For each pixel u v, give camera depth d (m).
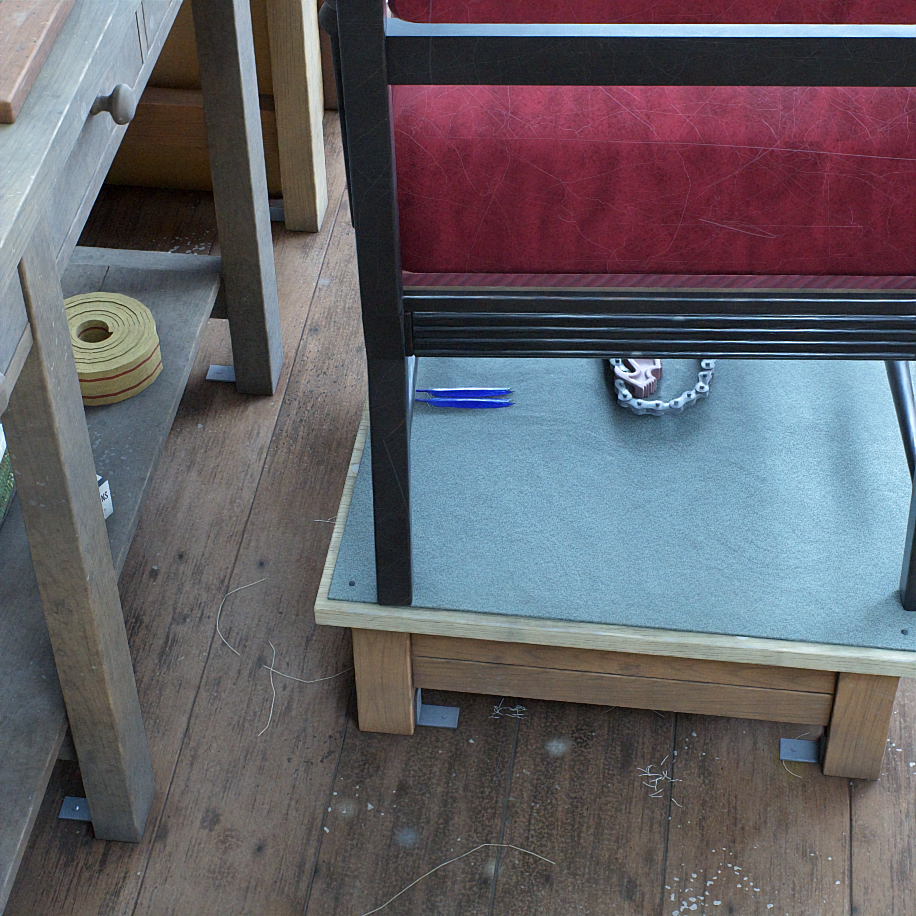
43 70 1.632
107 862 2.118
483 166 1.765
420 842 2.130
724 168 1.760
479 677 2.164
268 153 2.904
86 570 1.853
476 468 2.200
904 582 2.034
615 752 2.212
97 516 1.874
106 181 2.977
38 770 1.953
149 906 2.078
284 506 2.493
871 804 2.157
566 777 2.188
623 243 1.812
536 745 2.220
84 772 2.059
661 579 2.078
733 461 2.202
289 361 2.689
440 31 1.587
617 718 2.246
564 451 2.218
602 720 2.244
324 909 2.073
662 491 2.171
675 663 2.107
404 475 1.967
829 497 2.160
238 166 2.394
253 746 2.225
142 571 2.417
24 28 1.636
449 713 2.250
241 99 2.329
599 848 2.121
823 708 2.125
